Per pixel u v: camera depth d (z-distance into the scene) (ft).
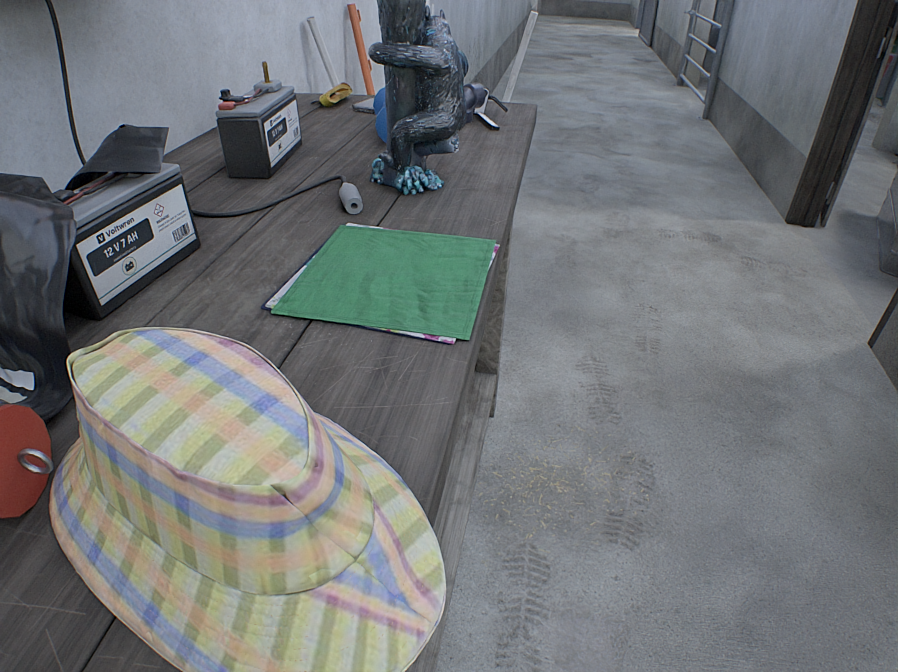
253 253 1.818
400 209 2.100
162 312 1.535
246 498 0.674
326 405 1.234
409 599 0.816
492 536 4.043
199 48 2.839
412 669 2.767
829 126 7.527
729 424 4.951
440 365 1.349
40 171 1.997
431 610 0.819
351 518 0.794
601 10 34.921
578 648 3.351
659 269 7.287
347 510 0.792
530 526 4.111
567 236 8.052
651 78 18.233
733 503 4.234
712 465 4.560
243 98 2.302
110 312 1.530
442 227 1.971
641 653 3.308
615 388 5.369
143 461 0.727
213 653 0.744
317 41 3.996
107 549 0.853
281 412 0.763
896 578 3.594
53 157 2.047
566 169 10.389
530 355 5.789
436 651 2.846
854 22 6.610
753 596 3.582
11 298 1.145
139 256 1.588
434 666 2.782
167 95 2.663
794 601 3.528
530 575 3.782
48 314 1.148
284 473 0.693
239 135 2.260
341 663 0.729
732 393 5.295
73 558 0.887
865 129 14.260
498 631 3.456
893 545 3.823
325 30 4.349
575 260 7.462
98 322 1.496
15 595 0.836
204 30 2.849
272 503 0.680
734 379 5.465
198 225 2.003
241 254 1.813
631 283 6.984
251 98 2.287
